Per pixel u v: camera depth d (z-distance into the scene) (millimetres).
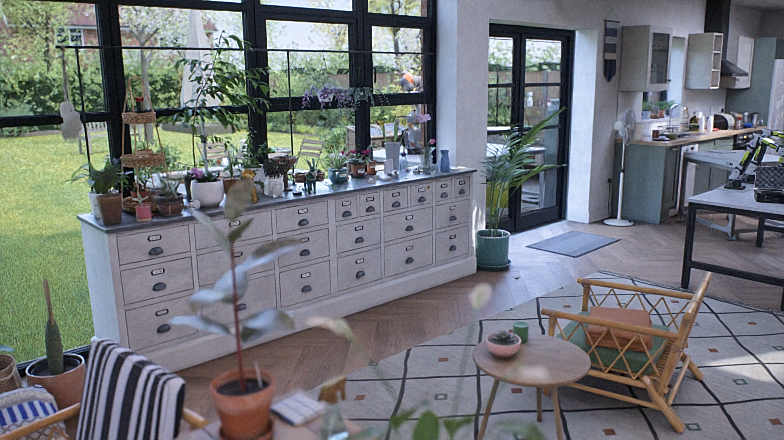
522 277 5110
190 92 6751
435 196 4796
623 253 5762
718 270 4582
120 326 3289
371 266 4458
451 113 5244
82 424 2157
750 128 8384
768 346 3725
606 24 6557
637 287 3423
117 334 3316
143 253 3314
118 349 2113
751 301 4492
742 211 4392
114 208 3209
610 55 6686
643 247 5955
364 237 4369
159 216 3424
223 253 3641
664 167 6718
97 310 3531
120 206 3241
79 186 10354
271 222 3832
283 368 3547
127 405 1984
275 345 3855
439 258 4942
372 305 4486
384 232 4492
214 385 1665
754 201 4515
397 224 4568
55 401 2696
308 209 4006
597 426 2906
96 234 3308
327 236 4145
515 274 5190
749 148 4805
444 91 5262
